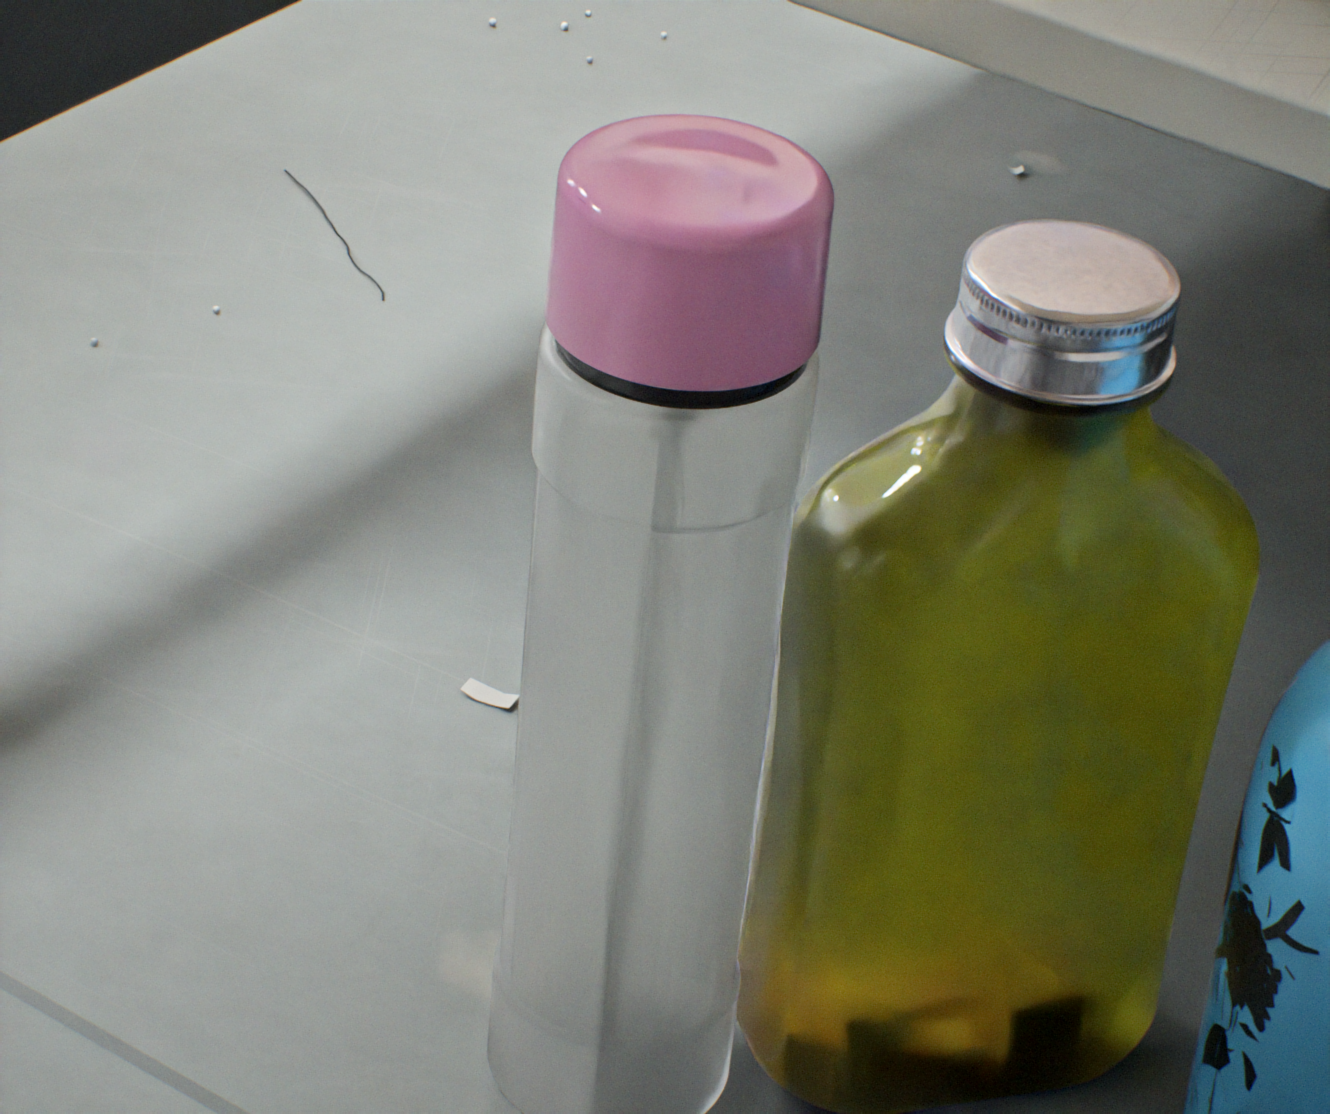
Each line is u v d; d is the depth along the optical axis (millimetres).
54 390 872
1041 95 1075
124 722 754
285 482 843
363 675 776
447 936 701
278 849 720
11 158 979
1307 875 562
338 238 954
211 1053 664
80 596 794
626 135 566
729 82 1064
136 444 853
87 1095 651
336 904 706
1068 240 592
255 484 842
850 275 961
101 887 705
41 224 947
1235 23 673
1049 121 1059
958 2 681
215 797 733
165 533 819
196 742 750
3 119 704
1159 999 703
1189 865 742
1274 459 894
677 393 556
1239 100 653
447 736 759
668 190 550
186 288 923
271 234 953
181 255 938
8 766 737
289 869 715
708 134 569
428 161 1000
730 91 1058
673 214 543
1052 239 592
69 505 826
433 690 774
